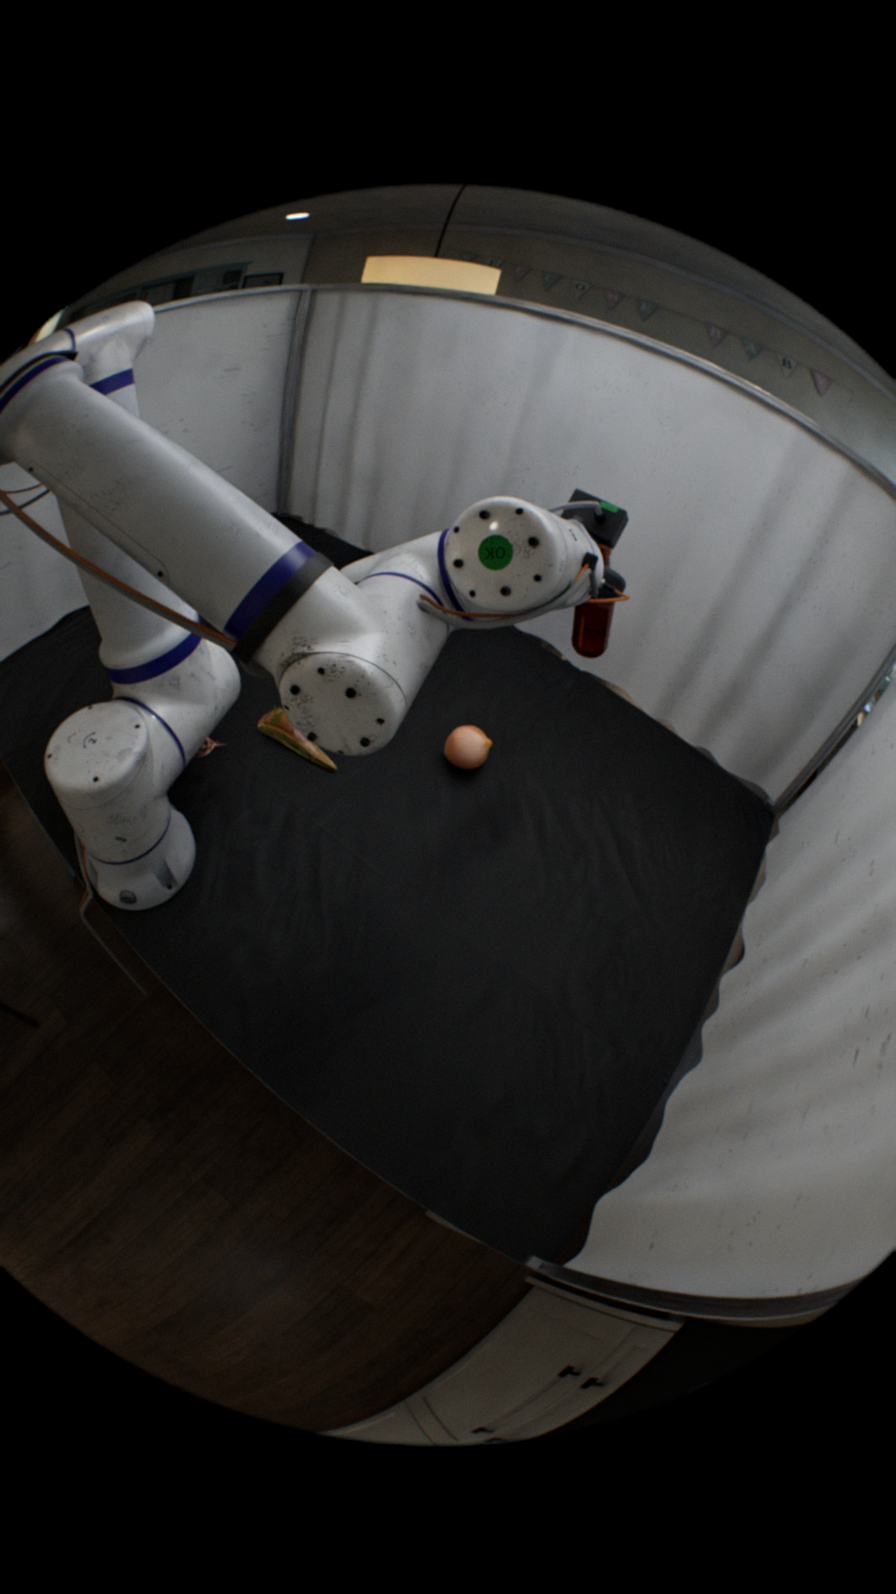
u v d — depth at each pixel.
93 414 0.292
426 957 0.858
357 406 1.188
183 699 0.733
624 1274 0.456
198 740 0.782
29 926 1.531
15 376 0.214
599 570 0.533
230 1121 1.363
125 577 0.575
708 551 0.965
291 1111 1.422
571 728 1.207
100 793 0.608
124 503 0.329
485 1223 0.629
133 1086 1.345
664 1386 0.364
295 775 1.010
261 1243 1.156
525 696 1.240
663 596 1.104
